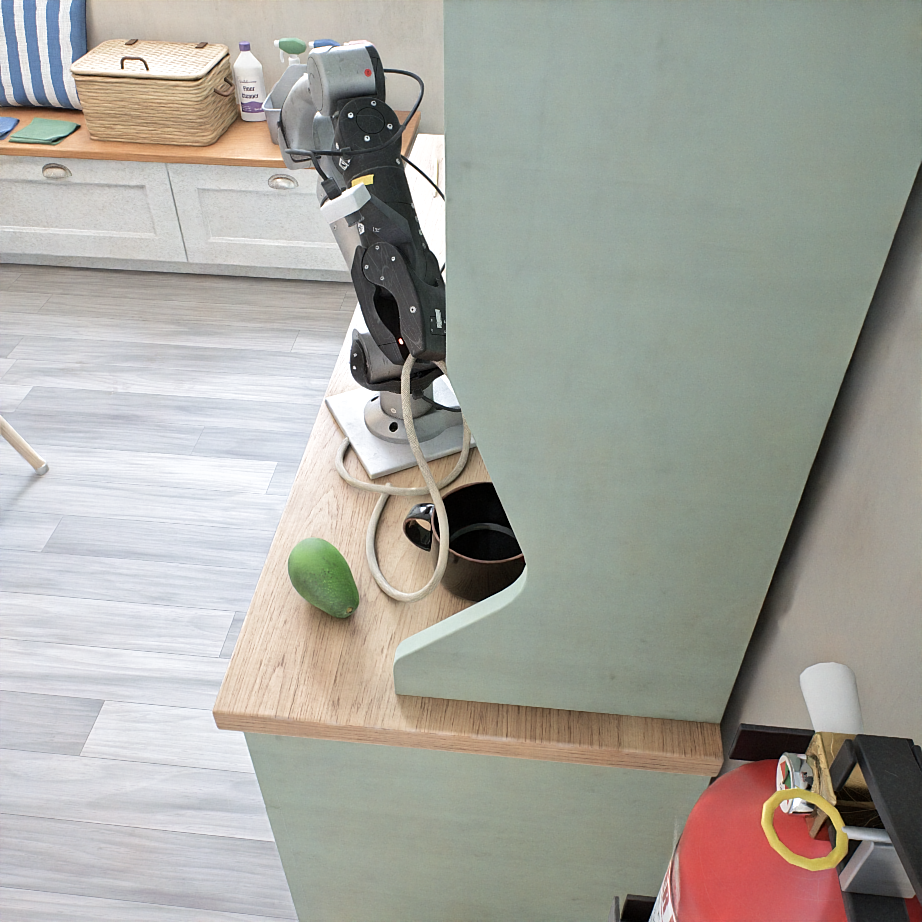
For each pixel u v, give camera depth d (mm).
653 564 651
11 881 1533
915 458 475
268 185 2788
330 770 861
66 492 2262
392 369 989
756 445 568
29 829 1602
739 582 655
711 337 519
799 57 414
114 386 2599
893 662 485
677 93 430
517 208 478
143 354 2721
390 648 837
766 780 413
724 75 423
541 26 417
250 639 845
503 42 423
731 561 641
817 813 354
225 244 2944
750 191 459
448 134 455
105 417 2490
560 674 753
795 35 408
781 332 512
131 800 1644
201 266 3068
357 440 1050
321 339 2785
